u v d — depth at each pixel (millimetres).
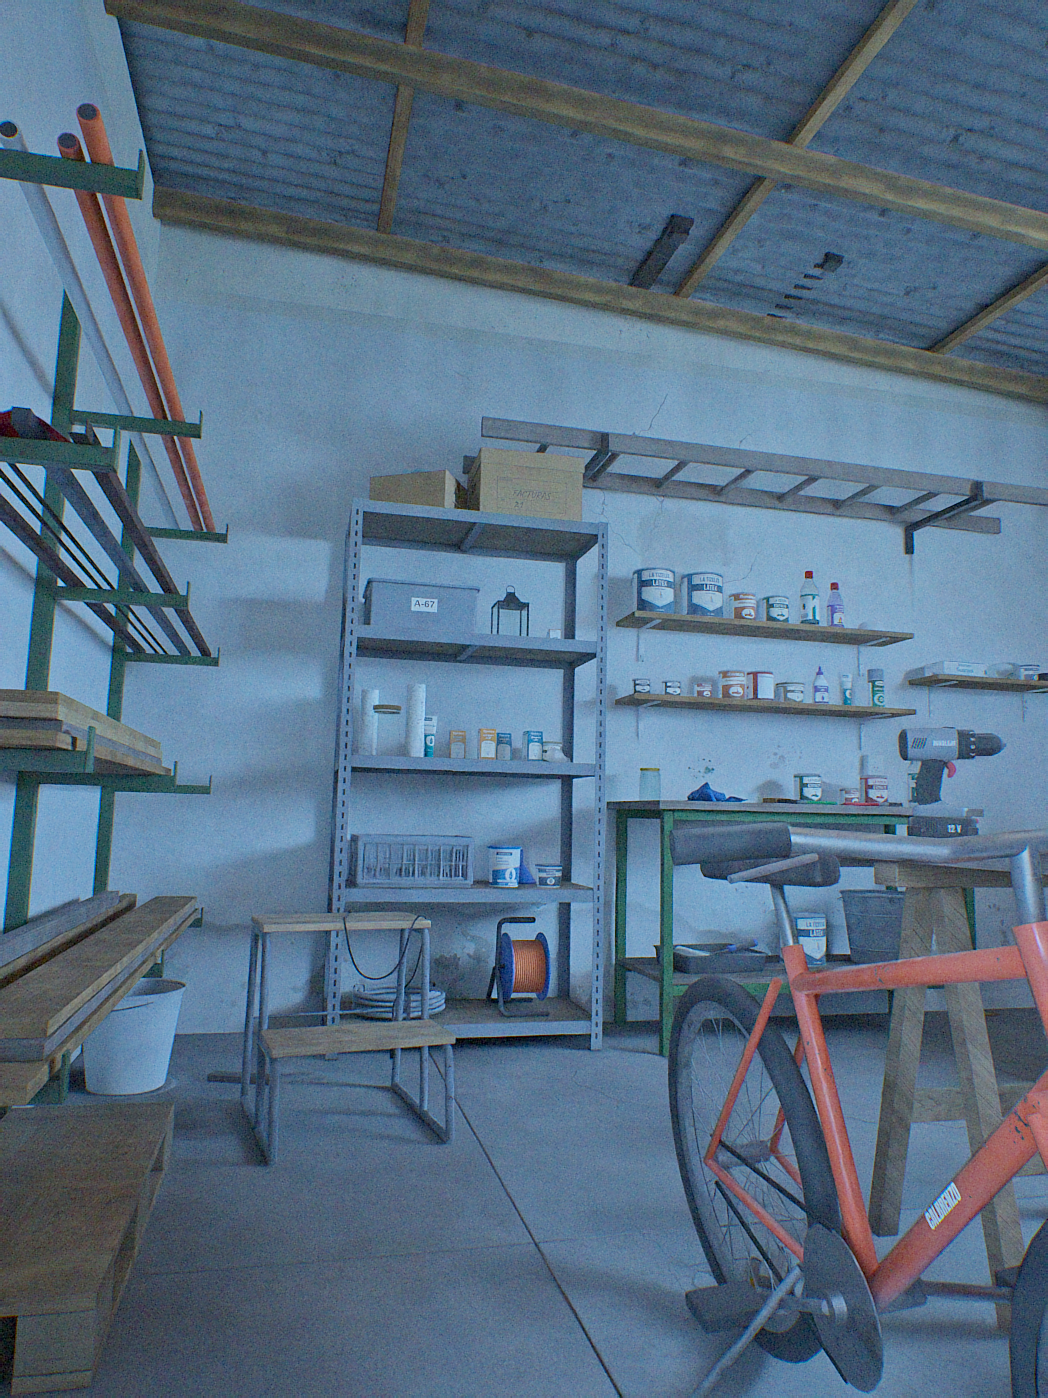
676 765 3751
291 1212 1796
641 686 3596
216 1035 3187
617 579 3786
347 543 3530
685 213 3350
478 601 3635
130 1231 1582
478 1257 1633
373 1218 1780
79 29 2244
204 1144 2148
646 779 3713
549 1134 2279
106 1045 2486
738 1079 1304
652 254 3564
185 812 3285
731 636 3878
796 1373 1305
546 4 2530
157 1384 1244
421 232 3578
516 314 3820
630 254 3616
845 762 3935
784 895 1247
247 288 3564
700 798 3284
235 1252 1626
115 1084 2487
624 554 3806
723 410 3998
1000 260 3475
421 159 3186
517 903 3529
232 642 3394
